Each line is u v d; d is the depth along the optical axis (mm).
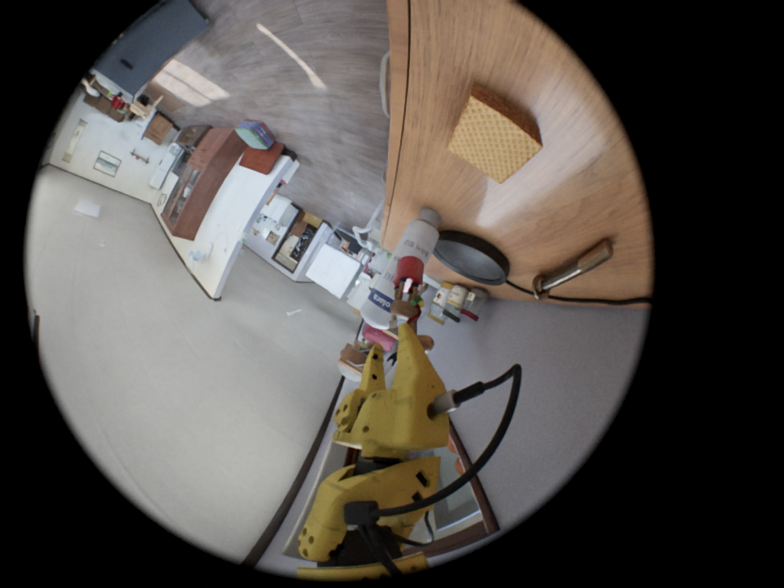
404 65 70
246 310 2347
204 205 2097
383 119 886
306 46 471
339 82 711
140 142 1760
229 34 317
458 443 188
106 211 1130
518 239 155
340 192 2641
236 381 1129
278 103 1102
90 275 496
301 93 910
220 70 694
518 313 280
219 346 1371
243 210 2023
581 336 78
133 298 906
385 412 65
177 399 602
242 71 725
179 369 820
